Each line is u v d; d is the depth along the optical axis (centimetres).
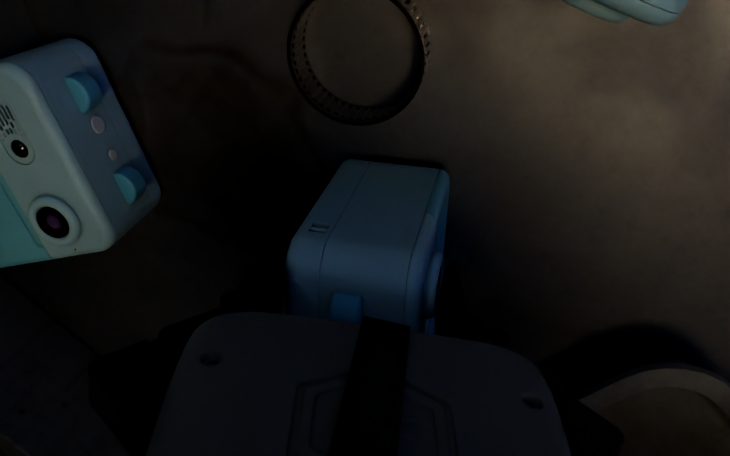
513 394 16.0
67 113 28.1
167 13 29.0
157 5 28.9
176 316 38.8
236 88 30.0
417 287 22.0
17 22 31.1
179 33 29.4
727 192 27.0
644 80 25.6
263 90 29.8
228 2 28.1
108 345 41.6
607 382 29.5
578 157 27.8
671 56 24.9
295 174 31.6
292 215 33.0
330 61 28.3
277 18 27.9
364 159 30.3
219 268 36.0
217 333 16.3
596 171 27.9
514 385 16.3
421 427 14.4
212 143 31.9
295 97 29.5
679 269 29.3
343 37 27.6
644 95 25.8
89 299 39.9
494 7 25.5
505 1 25.3
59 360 40.1
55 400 38.5
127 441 16.3
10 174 29.0
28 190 29.3
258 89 29.8
